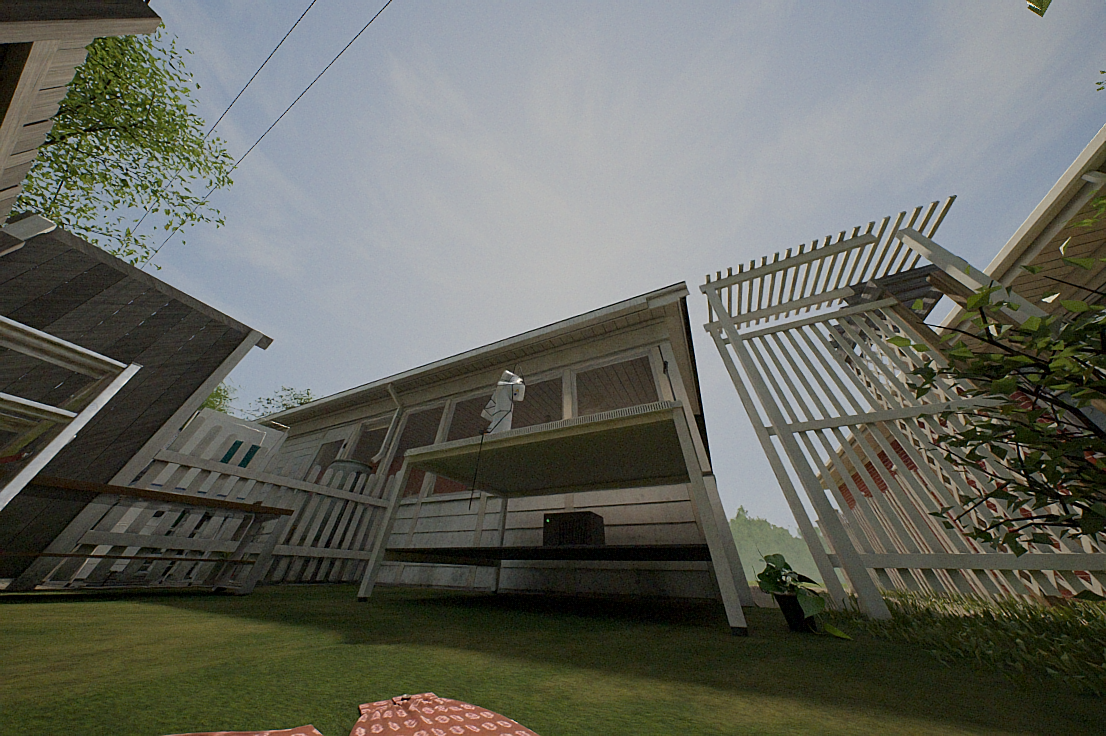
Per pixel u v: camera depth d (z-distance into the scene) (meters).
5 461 0.907
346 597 1.718
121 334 2.128
